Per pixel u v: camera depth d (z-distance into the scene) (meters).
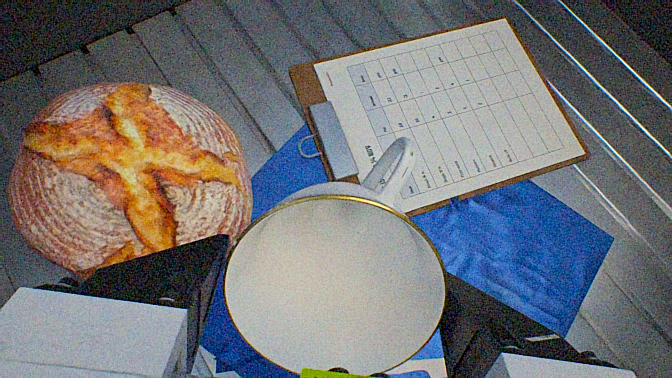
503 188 0.497
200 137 0.391
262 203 0.465
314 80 0.523
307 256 0.210
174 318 0.110
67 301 0.107
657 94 0.567
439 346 0.428
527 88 0.545
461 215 0.479
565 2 0.611
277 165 0.483
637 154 0.530
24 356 0.094
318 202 0.206
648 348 0.446
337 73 0.528
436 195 0.481
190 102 0.418
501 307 0.158
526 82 0.548
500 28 0.576
